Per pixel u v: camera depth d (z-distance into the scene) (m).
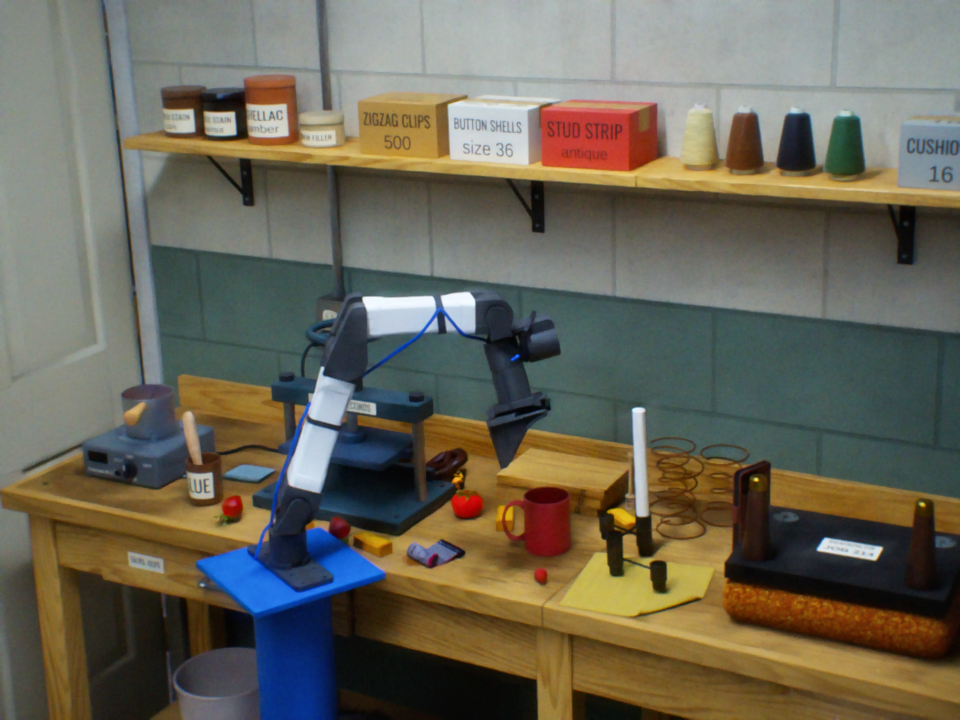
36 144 3.235
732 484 2.883
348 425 2.896
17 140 3.188
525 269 3.021
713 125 2.649
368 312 2.465
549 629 2.549
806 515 2.558
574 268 2.967
